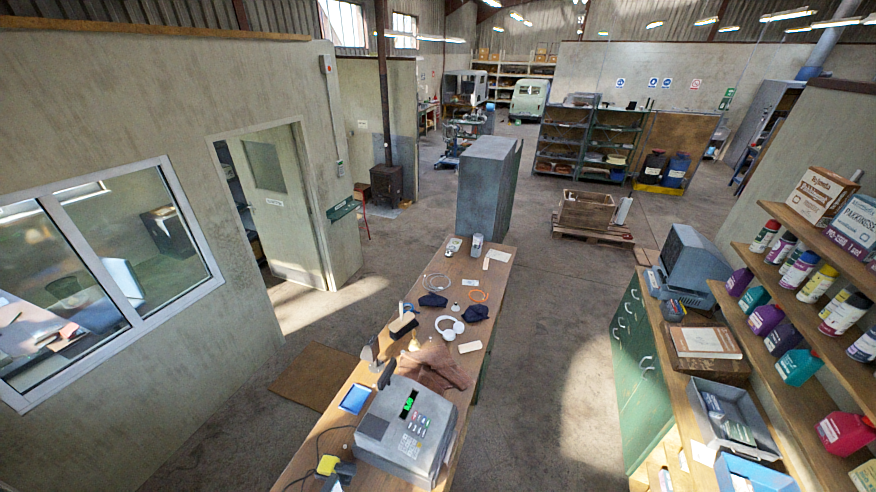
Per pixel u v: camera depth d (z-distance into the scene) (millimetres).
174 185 1960
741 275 1890
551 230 5316
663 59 8379
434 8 11113
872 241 1231
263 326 2891
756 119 7815
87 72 1497
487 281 2582
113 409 1899
